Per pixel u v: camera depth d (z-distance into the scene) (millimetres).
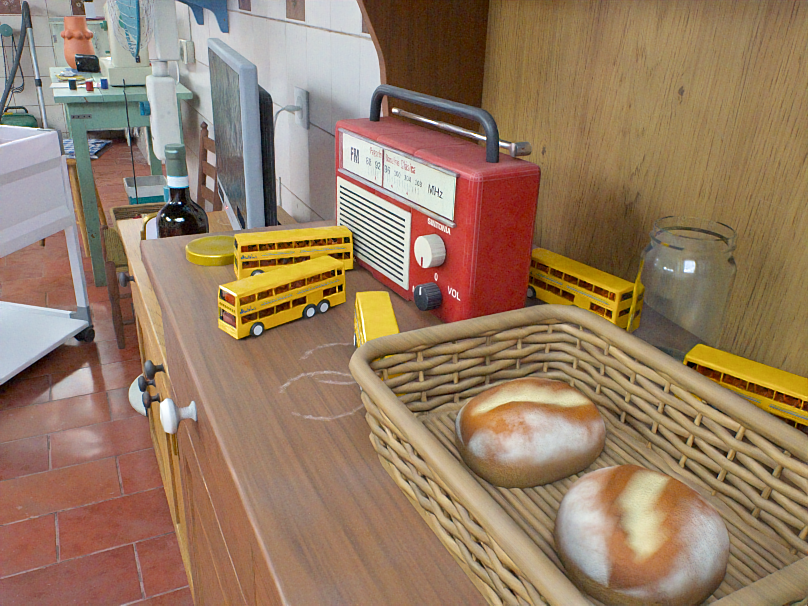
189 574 1385
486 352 501
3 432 1960
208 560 794
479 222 570
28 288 2850
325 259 663
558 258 687
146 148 4715
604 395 542
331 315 655
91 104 2622
